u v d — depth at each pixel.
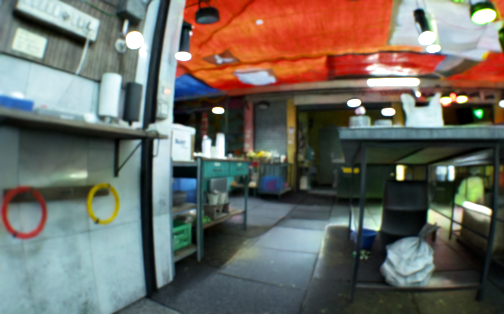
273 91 5.835
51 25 0.615
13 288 0.485
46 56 0.638
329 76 4.934
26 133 0.600
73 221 0.766
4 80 0.509
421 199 1.492
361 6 2.413
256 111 6.531
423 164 1.900
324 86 5.344
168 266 1.289
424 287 0.905
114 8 0.900
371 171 4.179
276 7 2.644
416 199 1.498
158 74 1.203
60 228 0.707
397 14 2.350
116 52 0.950
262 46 3.602
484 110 4.389
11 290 0.476
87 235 0.820
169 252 1.310
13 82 0.541
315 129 8.049
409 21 2.409
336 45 3.366
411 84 4.536
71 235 0.749
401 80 4.634
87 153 0.850
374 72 4.404
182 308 1.013
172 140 1.486
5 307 0.437
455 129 0.867
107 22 0.878
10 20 0.482
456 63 3.078
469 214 1.508
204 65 4.507
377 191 4.104
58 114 0.623
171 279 1.302
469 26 1.980
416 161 1.828
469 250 1.382
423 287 0.907
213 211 2.039
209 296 1.158
